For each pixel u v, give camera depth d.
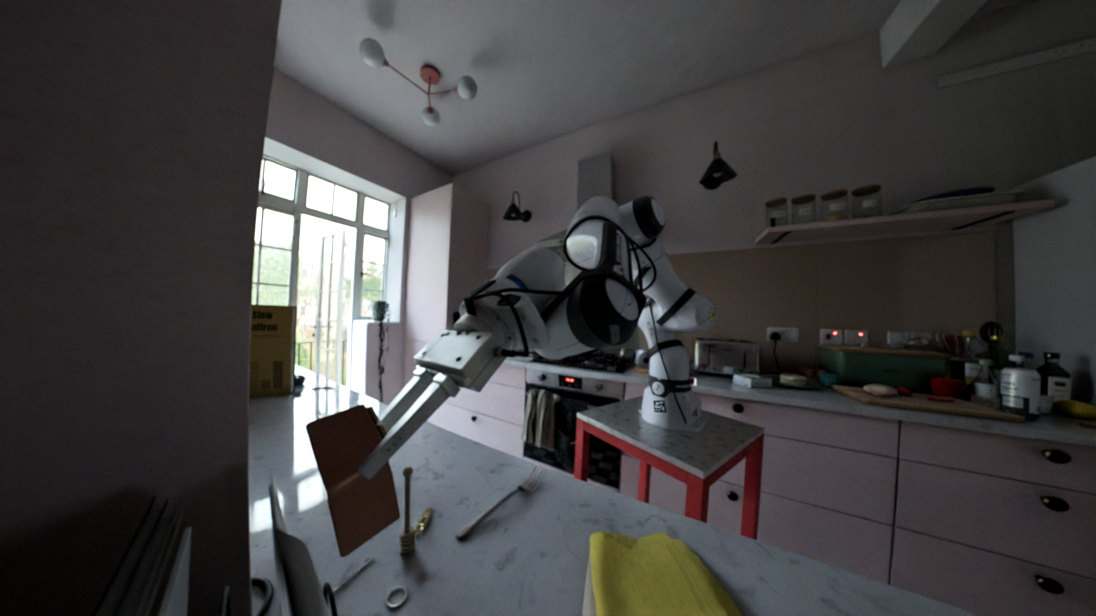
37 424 0.132
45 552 0.132
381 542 0.306
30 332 0.130
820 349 1.271
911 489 0.770
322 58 1.498
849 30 1.211
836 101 1.289
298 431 0.580
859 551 0.826
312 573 0.134
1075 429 0.629
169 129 0.172
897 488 0.789
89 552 0.145
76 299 0.143
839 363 1.127
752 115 1.494
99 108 0.147
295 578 0.129
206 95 0.187
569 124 2.068
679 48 1.392
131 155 0.159
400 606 0.235
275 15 0.219
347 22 1.297
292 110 1.643
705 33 1.299
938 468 0.742
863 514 0.827
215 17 0.187
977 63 1.027
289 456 0.477
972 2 0.892
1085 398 0.755
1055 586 0.598
